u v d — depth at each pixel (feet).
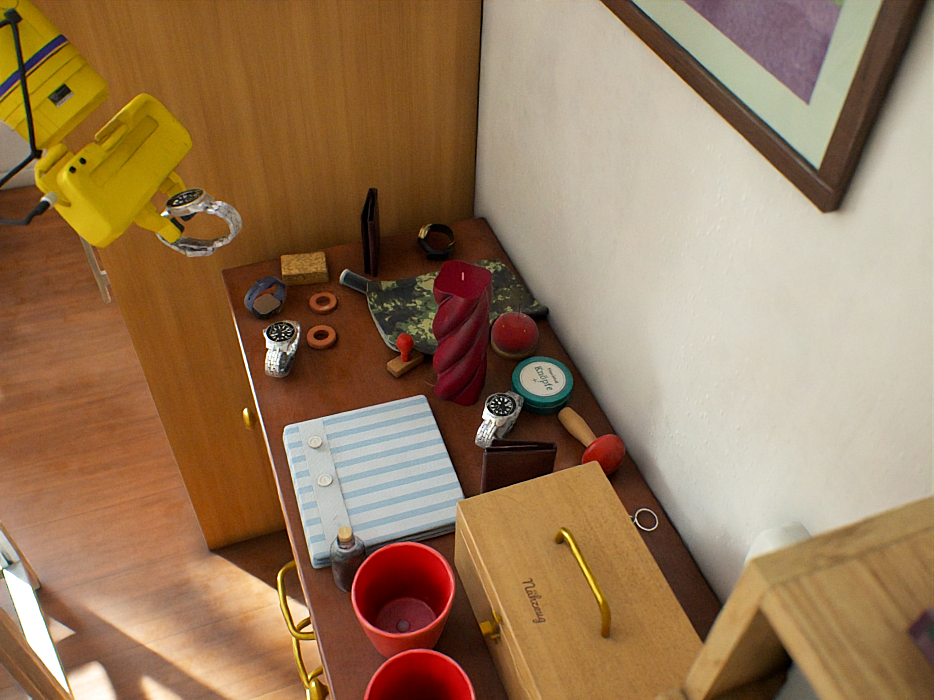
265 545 6.457
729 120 2.404
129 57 3.675
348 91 4.159
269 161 4.274
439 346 3.660
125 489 6.754
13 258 8.590
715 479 3.060
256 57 3.876
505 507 2.984
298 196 4.481
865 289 2.128
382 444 3.592
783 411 2.575
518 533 2.914
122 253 4.342
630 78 2.962
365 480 3.462
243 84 3.943
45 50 2.513
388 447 3.582
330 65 4.031
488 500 3.001
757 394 2.684
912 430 2.090
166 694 5.663
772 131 2.262
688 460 3.219
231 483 5.944
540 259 4.173
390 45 4.069
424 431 3.649
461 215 4.976
